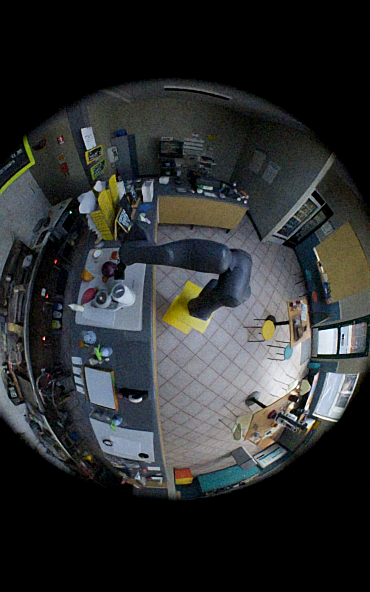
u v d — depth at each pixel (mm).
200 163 2593
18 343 693
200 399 1448
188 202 1643
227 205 1624
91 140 390
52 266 1420
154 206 1369
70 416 1001
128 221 1062
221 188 1635
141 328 948
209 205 1675
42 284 1206
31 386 507
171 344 1724
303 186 715
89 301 938
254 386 1491
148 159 2439
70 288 1877
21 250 962
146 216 1304
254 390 1461
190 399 1448
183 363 1643
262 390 1445
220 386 1524
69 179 1596
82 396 686
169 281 2008
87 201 725
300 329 1079
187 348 1715
